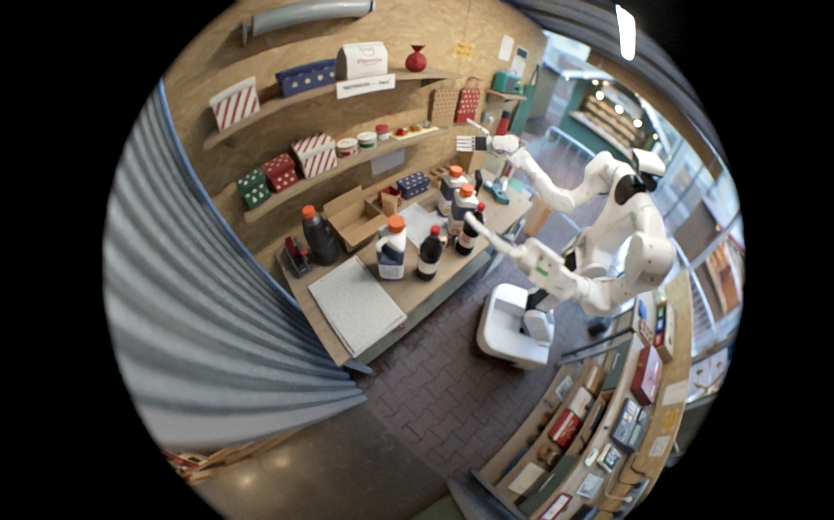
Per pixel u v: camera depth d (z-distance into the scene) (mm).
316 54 384
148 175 121
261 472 743
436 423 1261
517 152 814
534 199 2142
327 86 406
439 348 1572
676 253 3086
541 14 470
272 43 250
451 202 925
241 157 471
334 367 1192
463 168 1301
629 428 450
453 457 1115
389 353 1513
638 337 774
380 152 739
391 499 867
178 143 253
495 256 1340
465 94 927
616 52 425
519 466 770
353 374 1394
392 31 452
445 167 1297
